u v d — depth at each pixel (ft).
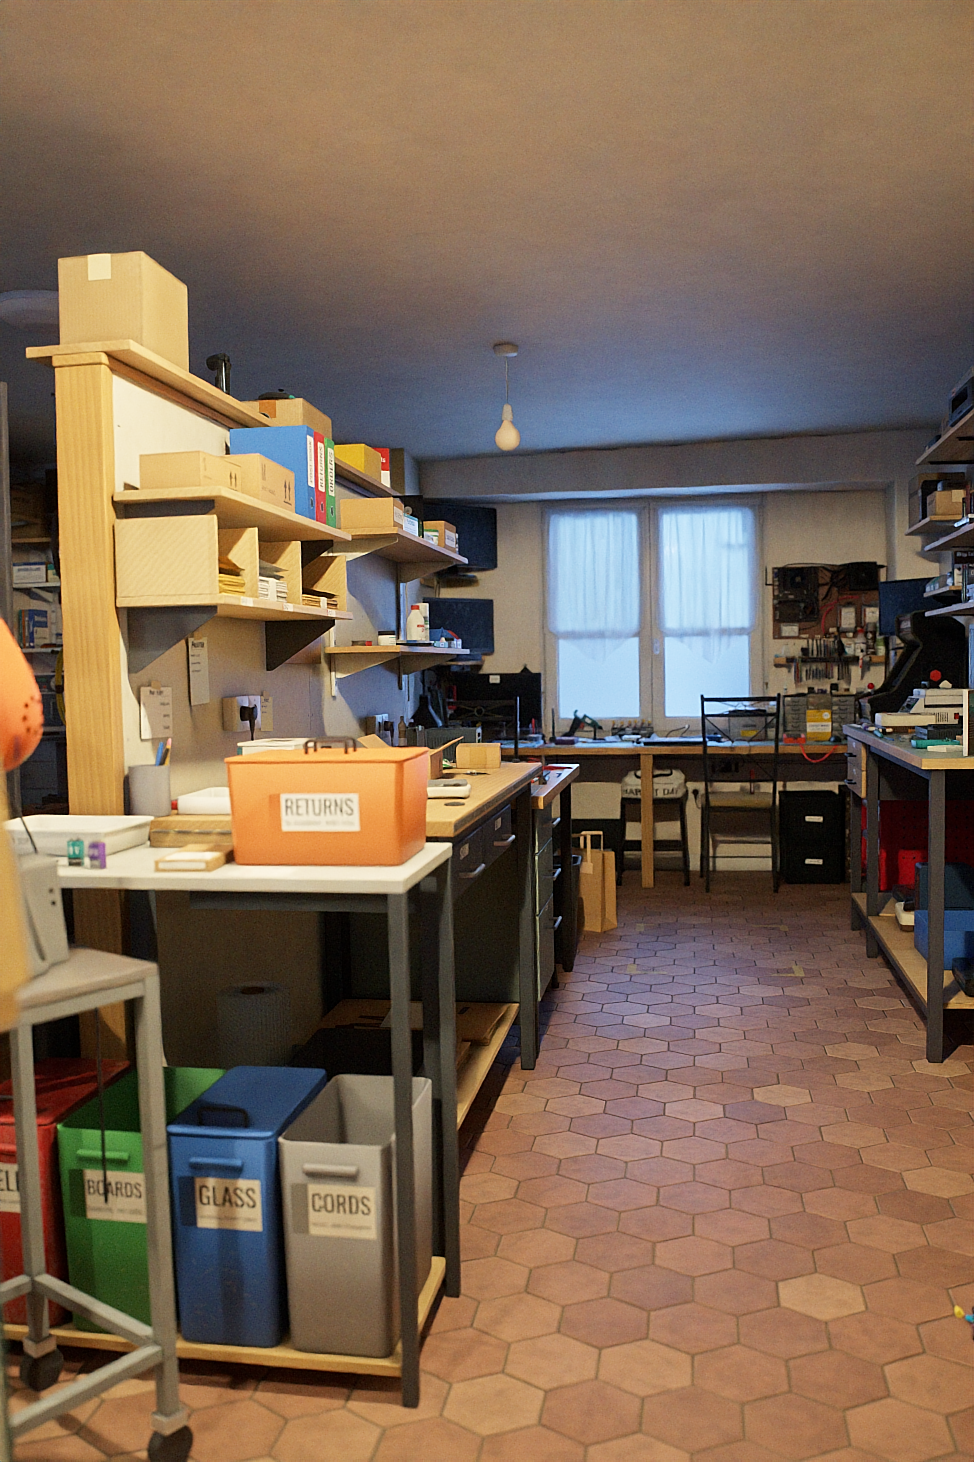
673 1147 9.777
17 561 21.847
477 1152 9.763
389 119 8.489
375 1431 6.120
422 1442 6.024
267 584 8.787
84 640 7.762
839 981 14.751
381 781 6.482
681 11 7.088
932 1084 11.054
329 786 6.525
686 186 9.806
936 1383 6.399
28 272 11.528
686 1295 7.429
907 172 9.526
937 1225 8.256
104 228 10.445
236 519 8.857
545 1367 6.680
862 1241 8.063
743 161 9.310
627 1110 10.626
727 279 12.254
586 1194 8.951
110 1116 7.238
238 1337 6.514
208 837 7.339
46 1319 6.495
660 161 9.300
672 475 21.576
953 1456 5.778
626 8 7.050
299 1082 7.229
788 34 7.362
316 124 8.538
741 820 22.836
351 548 12.378
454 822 7.463
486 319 13.572
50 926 5.717
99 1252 6.612
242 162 9.157
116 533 7.752
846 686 22.371
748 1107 10.619
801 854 21.241
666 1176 9.216
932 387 17.238
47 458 21.578
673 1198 8.825
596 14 7.116
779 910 19.086
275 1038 8.623
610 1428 6.110
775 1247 8.021
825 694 22.032
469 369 15.867
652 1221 8.461
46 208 9.935
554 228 10.738
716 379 16.645
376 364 15.500
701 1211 8.597
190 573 7.685
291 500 9.194
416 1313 6.315
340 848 6.553
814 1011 13.510
